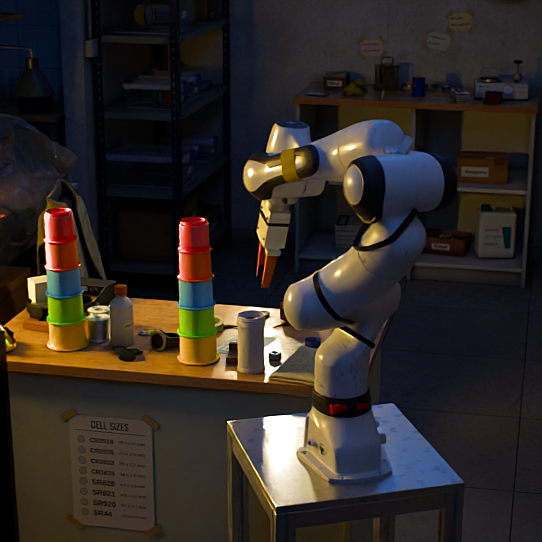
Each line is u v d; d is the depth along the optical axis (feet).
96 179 19.042
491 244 20.345
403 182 7.427
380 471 8.330
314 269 20.718
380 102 19.496
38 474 10.253
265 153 8.551
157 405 9.866
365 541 10.794
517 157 21.016
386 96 19.905
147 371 9.750
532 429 14.855
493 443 14.474
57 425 10.085
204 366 9.866
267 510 8.147
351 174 7.439
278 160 8.303
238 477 9.159
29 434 10.158
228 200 21.939
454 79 20.884
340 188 21.732
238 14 21.228
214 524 10.086
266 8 21.111
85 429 10.044
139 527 10.219
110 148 19.566
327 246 21.026
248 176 8.555
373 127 7.694
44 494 10.299
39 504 10.336
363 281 7.834
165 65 21.718
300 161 8.127
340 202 21.805
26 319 10.641
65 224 9.863
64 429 10.084
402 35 20.829
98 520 10.272
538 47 20.483
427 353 17.219
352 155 7.798
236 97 21.654
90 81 18.514
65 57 18.216
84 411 10.002
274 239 9.180
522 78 20.675
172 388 9.799
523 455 14.175
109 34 18.470
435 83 20.693
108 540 10.315
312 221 21.606
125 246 19.540
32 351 10.126
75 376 9.859
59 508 10.312
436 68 20.885
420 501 8.196
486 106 19.215
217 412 9.788
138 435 9.971
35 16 19.478
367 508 8.095
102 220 19.213
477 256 20.570
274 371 9.785
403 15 20.731
